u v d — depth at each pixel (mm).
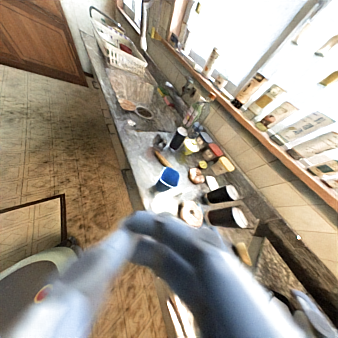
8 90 1042
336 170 295
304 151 328
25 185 730
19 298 403
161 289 447
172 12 636
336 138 283
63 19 1102
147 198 297
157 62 861
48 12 1030
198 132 580
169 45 672
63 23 1097
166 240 55
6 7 956
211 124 572
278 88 349
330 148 297
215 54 495
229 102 490
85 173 922
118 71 676
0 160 750
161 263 59
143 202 284
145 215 69
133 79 738
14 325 379
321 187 306
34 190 734
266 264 355
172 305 308
